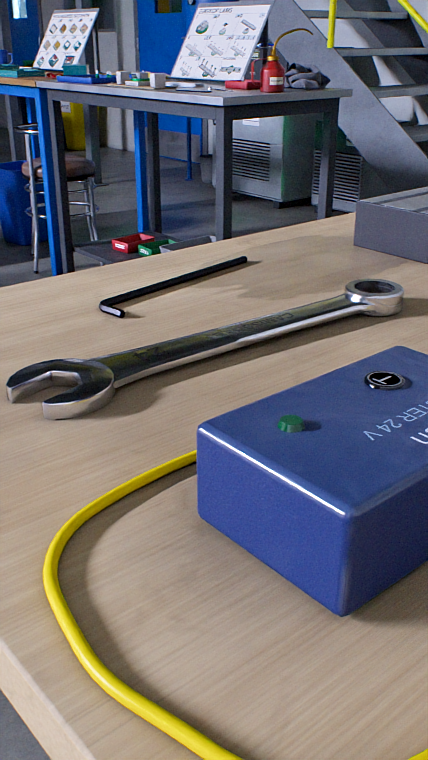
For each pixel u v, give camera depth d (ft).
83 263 12.550
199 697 0.687
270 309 1.660
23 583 0.830
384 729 0.655
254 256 2.058
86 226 14.980
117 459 1.073
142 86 8.599
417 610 0.791
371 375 0.981
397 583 0.830
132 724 0.660
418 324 1.574
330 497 0.732
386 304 1.600
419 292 1.770
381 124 12.770
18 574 0.844
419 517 0.794
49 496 0.987
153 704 0.662
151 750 0.636
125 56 23.463
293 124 15.803
